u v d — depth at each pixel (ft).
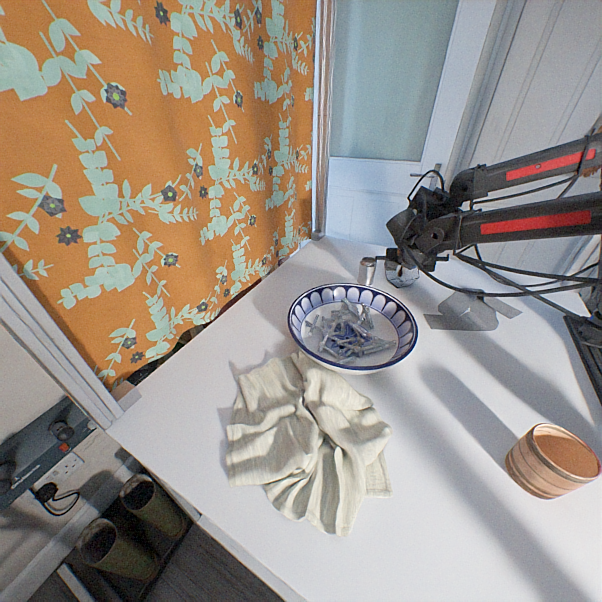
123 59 1.290
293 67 2.561
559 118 4.017
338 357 1.906
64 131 1.167
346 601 1.006
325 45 2.667
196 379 1.862
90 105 1.250
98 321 1.592
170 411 1.665
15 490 2.262
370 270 2.691
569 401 1.664
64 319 1.406
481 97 4.236
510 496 1.266
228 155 2.085
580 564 1.074
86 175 1.283
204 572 2.976
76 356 1.313
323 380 1.614
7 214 1.117
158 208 1.691
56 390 2.593
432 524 1.187
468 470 1.360
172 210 1.745
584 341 1.966
